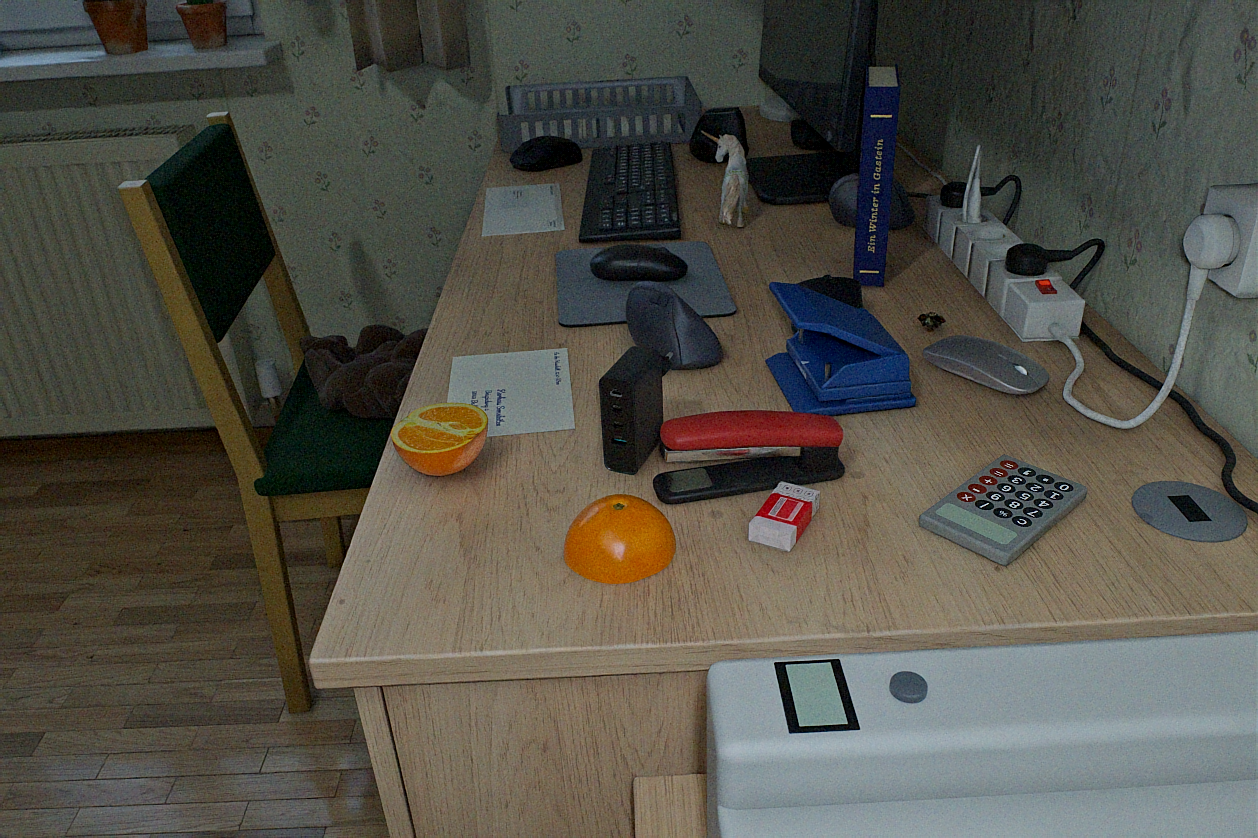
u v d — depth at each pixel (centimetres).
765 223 130.5
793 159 152.4
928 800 41.6
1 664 170.7
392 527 73.8
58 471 227.1
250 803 142.8
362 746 151.4
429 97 194.3
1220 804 40.7
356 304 215.2
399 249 209.3
